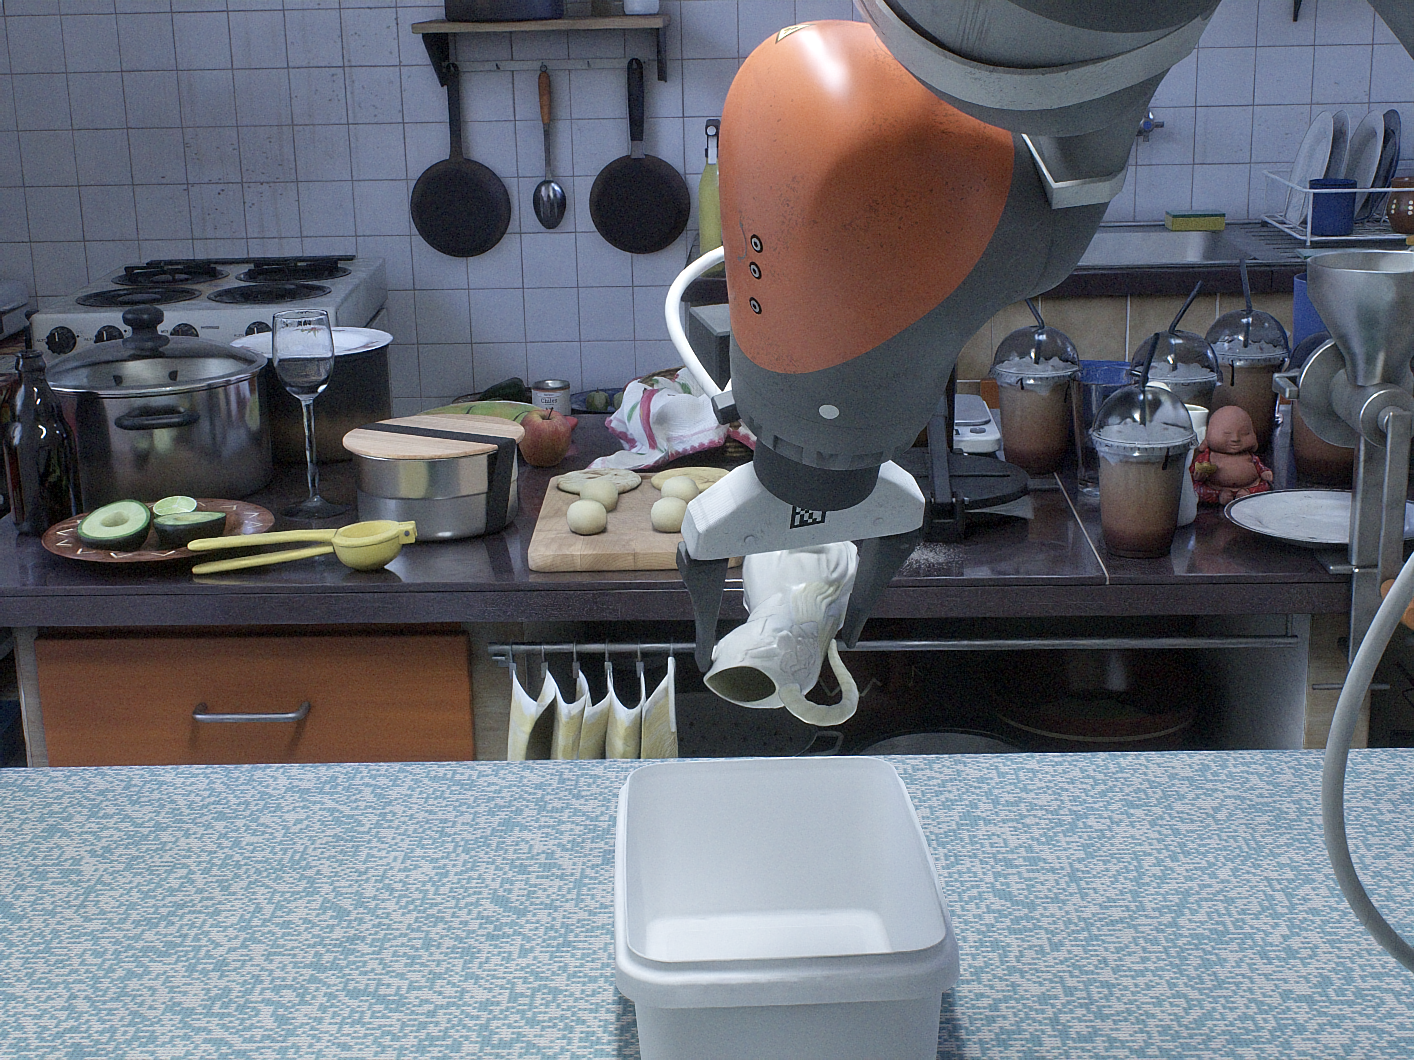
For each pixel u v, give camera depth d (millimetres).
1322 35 3868
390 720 1939
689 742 2271
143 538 1939
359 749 1949
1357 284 1709
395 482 1959
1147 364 1845
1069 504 2066
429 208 3967
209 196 4035
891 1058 1037
